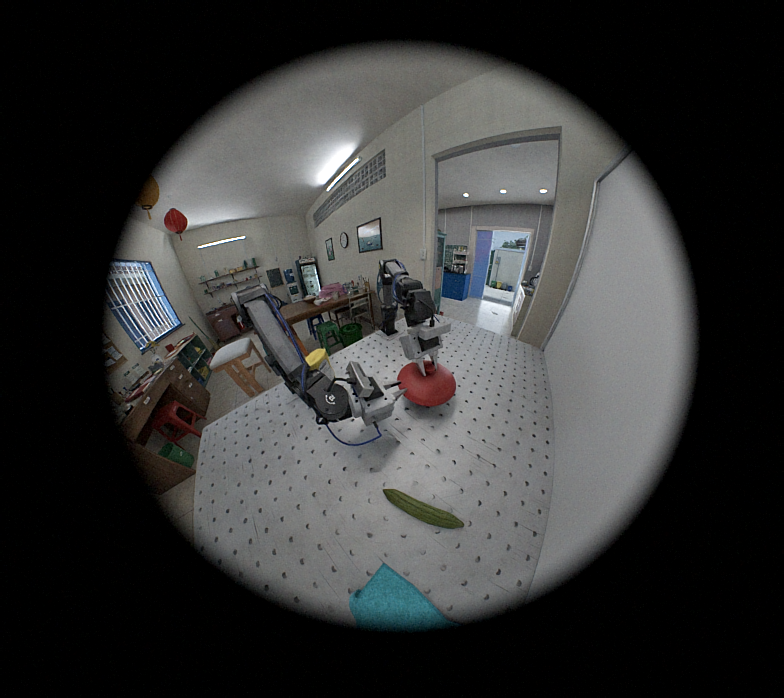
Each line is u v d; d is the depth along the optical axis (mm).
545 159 721
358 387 236
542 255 2375
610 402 130
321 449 298
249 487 164
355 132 772
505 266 5576
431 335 318
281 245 2901
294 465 246
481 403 415
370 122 664
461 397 446
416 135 702
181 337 1069
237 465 197
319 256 3273
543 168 880
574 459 150
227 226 1687
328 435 336
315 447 300
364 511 183
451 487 221
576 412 220
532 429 299
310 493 198
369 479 245
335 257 2683
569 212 437
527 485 184
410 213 1229
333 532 137
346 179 1494
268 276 2955
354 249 2130
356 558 101
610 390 140
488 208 2687
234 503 119
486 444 297
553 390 381
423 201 1065
